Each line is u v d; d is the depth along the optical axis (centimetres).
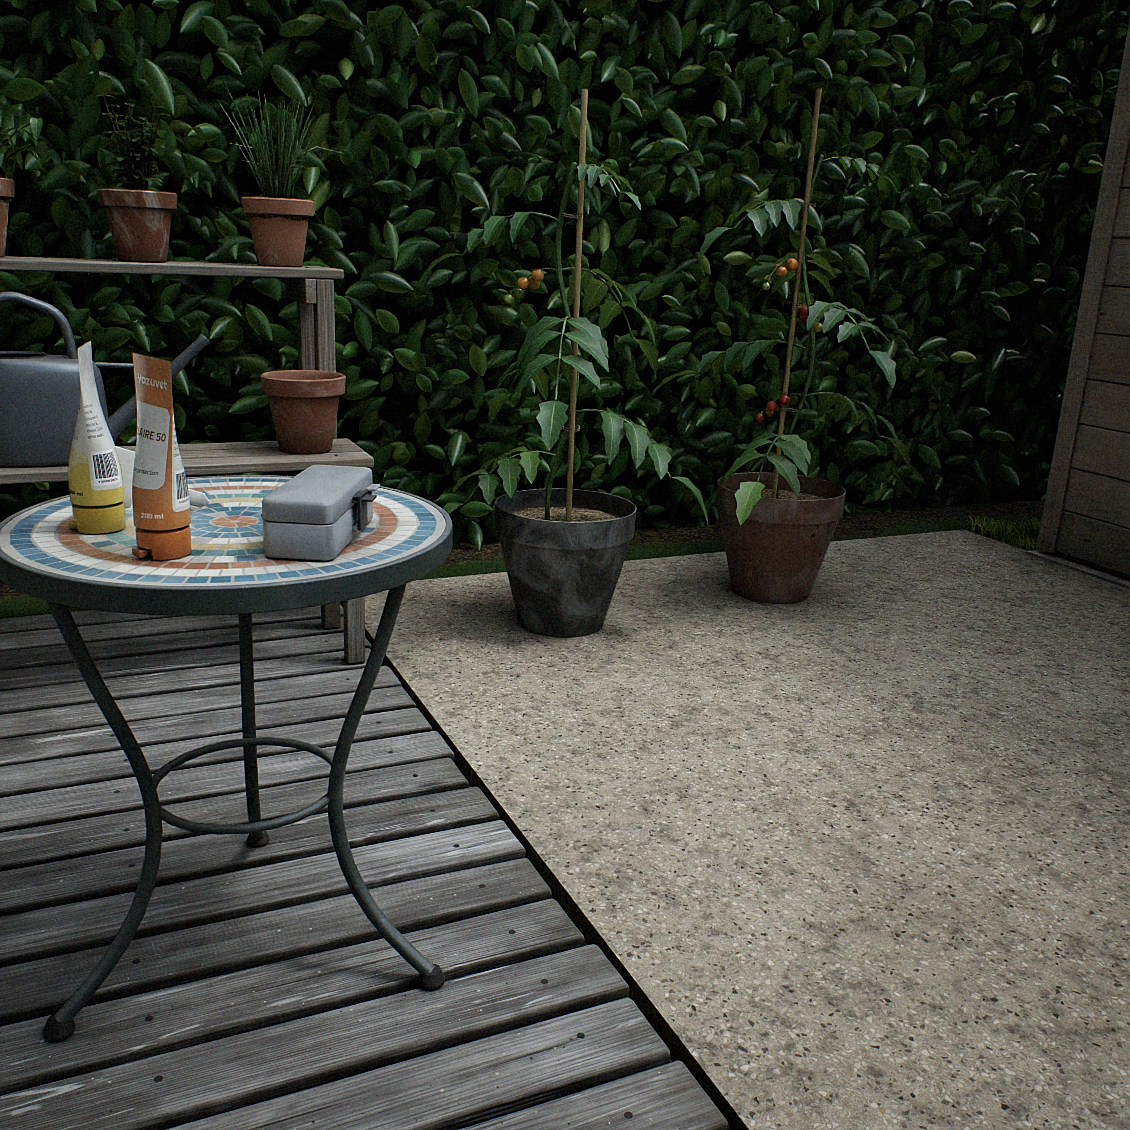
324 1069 103.9
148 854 109.0
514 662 208.3
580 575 215.4
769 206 226.3
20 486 246.5
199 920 126.2
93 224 232.2
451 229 266.8
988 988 120.6
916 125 317.7
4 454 170.3
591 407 297.4
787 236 306.3
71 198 228.4
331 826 113.6
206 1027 108.6
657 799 158.8
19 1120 96.4
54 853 137.6
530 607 221.4
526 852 147.3
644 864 141.9
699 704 192.8
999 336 350.6
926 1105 103.5
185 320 243.2
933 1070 108.0
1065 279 359.3
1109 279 275.0
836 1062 108.5
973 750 179.3
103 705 101.5
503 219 203.1
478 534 284.9
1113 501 279.4
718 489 250.3
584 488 302.2
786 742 179.3
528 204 275.2
